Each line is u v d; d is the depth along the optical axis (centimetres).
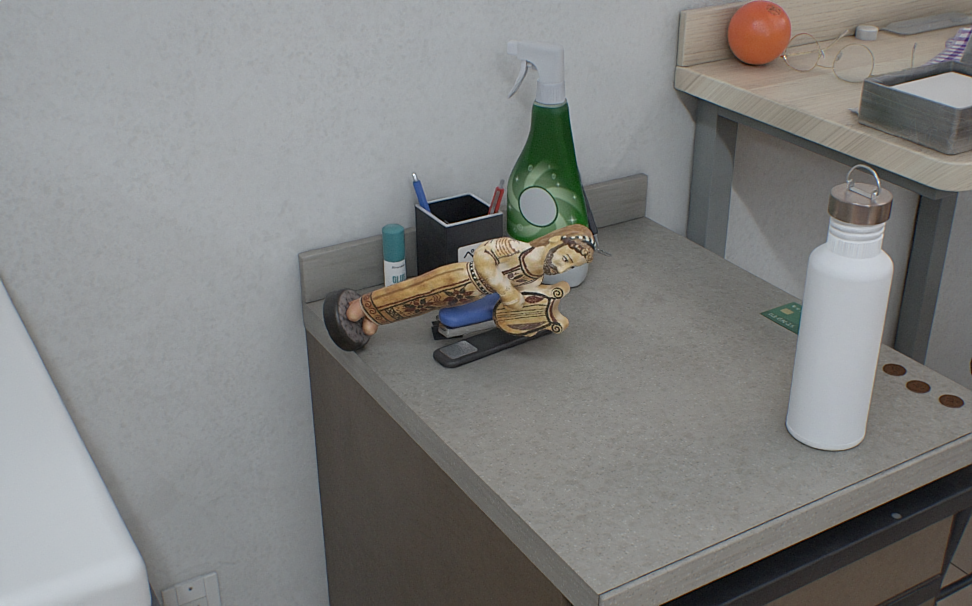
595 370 119.6
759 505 99.1
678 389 116.1
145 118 116.3
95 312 121.8
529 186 132.2
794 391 106.7
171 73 115.9
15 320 68.0
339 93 126.5
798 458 105.3
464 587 112.4
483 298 121.5
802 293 182.4
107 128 114.7
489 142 139.5
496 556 104.0
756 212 169.3
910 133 121.8
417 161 135.2
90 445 127.7
